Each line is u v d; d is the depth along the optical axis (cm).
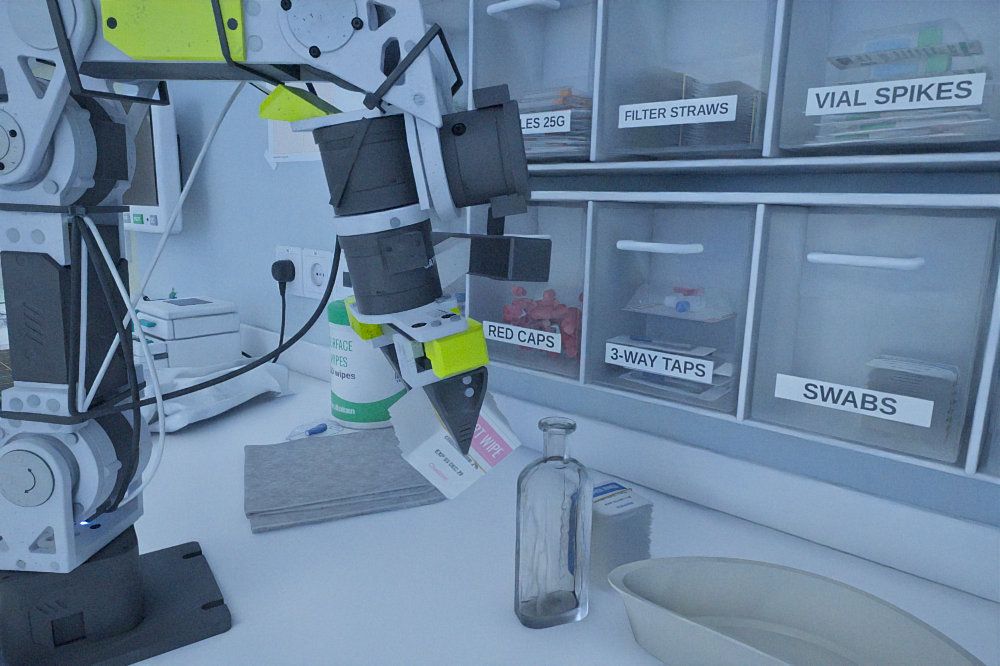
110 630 42.7
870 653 42.9
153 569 50.6
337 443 78.2
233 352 112.1
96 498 40.2
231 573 52.0
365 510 62.3
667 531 60.6
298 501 62.9
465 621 46.7
